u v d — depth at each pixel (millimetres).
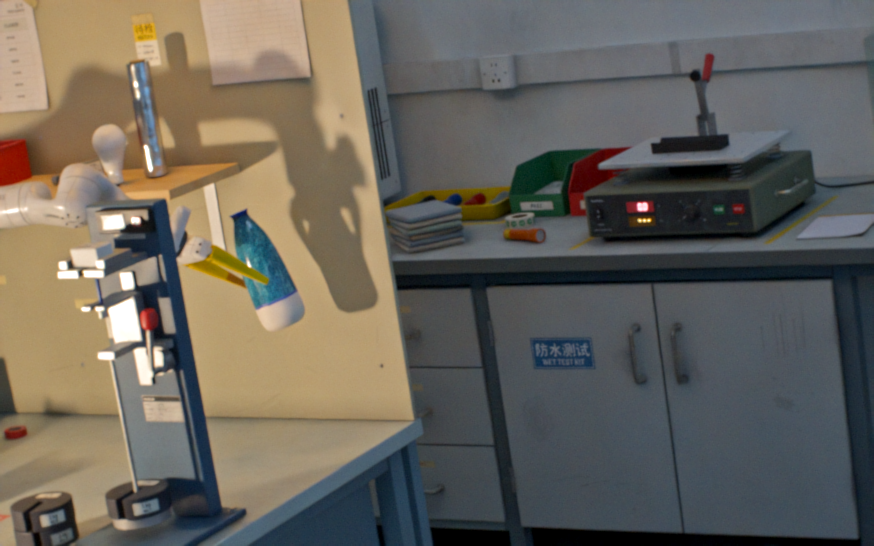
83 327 4154
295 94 3768
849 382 4726
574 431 5099
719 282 4812
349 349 3851
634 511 5073
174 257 3349
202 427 3400
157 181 3804
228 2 3787
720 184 4831
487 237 5272
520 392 5146
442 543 5611
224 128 3863
